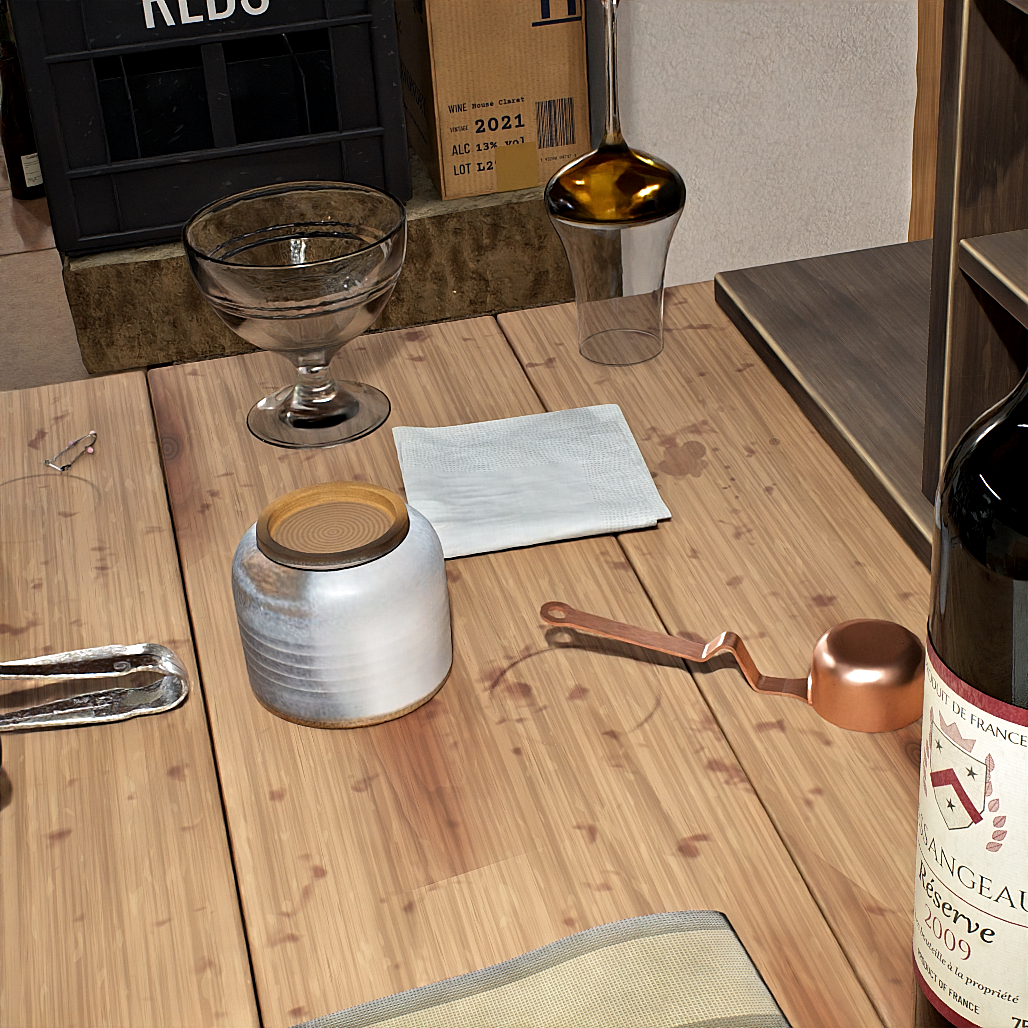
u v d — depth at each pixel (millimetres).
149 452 973
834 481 906
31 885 705
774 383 992
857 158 2324
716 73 2235
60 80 2145
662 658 797
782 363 977
